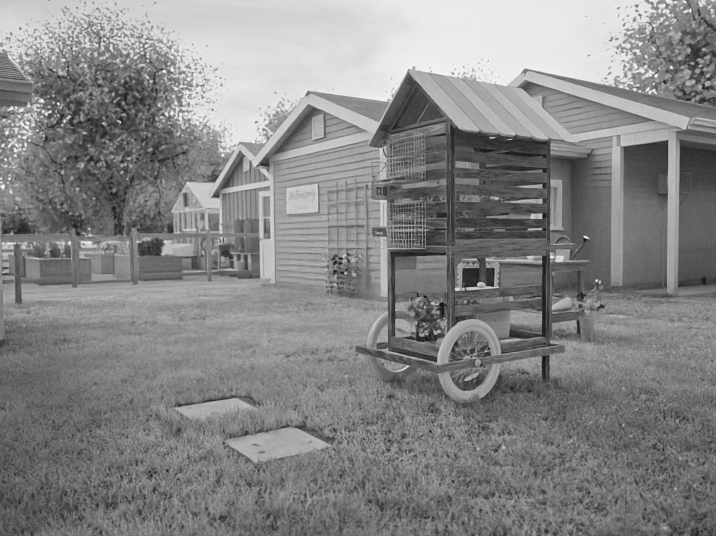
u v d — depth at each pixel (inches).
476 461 112.82
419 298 164.93
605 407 141.60
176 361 205.02
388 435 125.32
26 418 139.88
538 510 91.32
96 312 346.03
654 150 464.55
